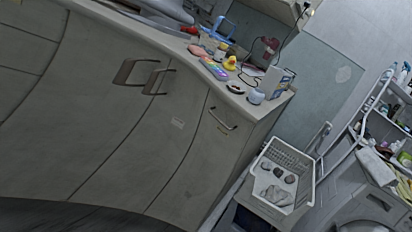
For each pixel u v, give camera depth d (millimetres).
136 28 324
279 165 781
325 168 750
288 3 470
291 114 923
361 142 608
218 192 391
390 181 328
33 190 419
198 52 367
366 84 848
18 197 422
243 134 339
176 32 414
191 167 387
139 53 341
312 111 906
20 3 342
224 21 882
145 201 414
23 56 363
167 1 386
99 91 368
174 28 418
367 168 404
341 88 867
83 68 360
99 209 461
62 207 460
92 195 418
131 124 380
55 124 389
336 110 889
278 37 862
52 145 399
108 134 388
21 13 346
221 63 481
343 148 726
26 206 458
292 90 884
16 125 393
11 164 410
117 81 317
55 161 406
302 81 886
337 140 918
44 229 437
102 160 401
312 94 891
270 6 610
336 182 540
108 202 419
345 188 454
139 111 371
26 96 382
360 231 380
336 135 913
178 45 358
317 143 874
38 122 390
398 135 859
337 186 510
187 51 357
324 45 841
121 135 387
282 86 513
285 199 513
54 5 338
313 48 851
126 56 346
